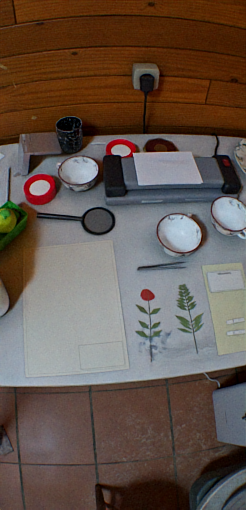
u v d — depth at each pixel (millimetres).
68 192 796
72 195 792
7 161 853
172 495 1023
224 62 691
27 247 720
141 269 691
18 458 1092
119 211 770
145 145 873
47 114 833
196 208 779
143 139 898
